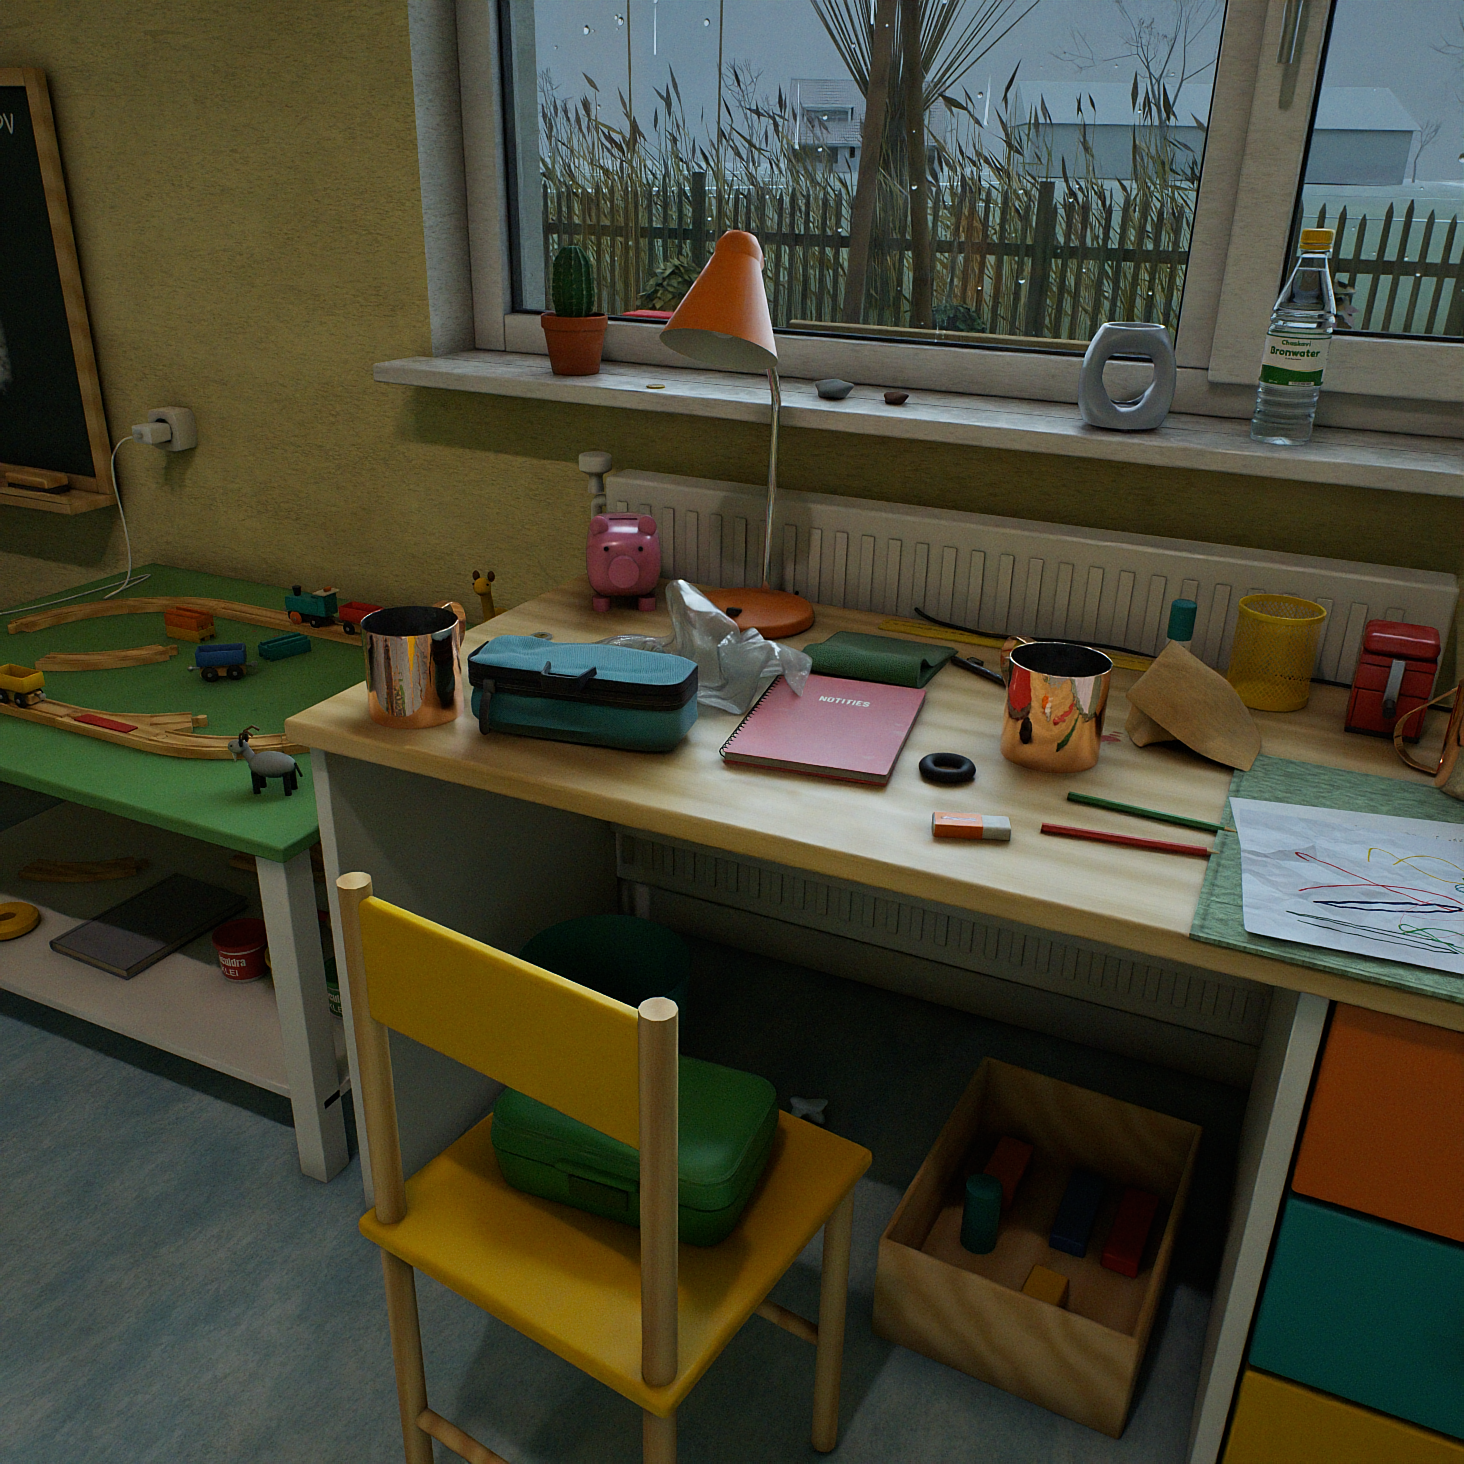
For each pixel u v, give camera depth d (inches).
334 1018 64.70
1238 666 56.25
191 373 81.94
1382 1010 34.54
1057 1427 49.65
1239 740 46.82
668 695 45.08
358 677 70.08
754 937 78.36
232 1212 58.80
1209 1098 67.45
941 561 60.43
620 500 66.63
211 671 68.71
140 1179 60.56
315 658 72.57
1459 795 43.76
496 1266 38.17
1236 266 57.63
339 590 83.22
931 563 60.67
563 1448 48.40
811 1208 40.55
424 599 80.47
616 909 74.74
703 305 50.19
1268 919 36.58
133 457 86.80
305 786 57.94
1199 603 56.11
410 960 34.54
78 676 69.37
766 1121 40.56
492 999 33.12
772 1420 49.67
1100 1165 60.96
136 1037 63.64
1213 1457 43.33
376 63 68.64
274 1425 49.03
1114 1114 59.61
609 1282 37.72
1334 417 58.91
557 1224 39.73
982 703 51.41
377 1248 57.05
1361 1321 38.93
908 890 39.48
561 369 68.38
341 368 76.80
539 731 46.86
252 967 67.06
